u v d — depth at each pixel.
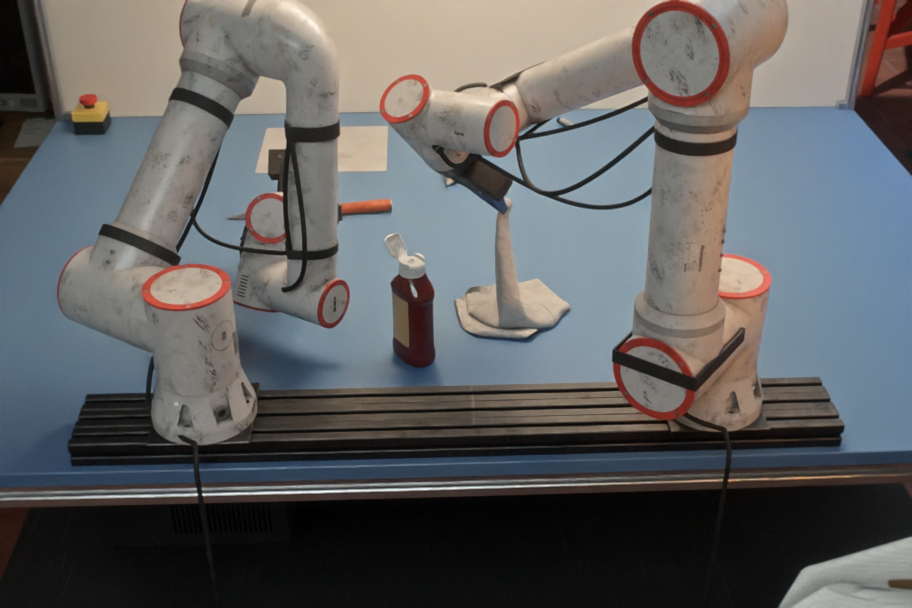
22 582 2.191
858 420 1.678
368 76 2.631
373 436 1.581
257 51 1.575
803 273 2.044
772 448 1.622
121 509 2.223
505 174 1.569
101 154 2.476
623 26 2.593
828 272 2.047
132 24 2.541
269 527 2.264
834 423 1.606
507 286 1.839
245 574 2.214
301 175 1.642
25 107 3.015
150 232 1.570
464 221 2.211
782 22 1.269
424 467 1.595
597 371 1.784
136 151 2.490
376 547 2.279
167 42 2.566
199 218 2.220
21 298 1.966
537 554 2.263
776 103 2.710
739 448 1.617
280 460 1.593
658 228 1.345
